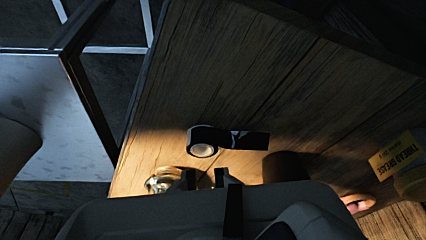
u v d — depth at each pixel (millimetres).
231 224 135
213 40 233
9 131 492
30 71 408
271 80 269
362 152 374
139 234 153
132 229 155
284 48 240
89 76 1474
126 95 1589
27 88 437
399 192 317
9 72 410
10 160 480
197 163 402
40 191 2677
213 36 230
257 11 213
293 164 351
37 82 426
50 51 391
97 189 2632
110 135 615
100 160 617
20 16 1199
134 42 1299
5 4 1156
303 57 250
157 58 250
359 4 703
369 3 670
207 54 245
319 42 235
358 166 405
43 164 634
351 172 420
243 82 272
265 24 221
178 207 172
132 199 185
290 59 249
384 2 716
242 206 155
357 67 256
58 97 453
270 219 156
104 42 1301
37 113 486
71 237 147
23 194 2743
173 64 255
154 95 289
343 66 255
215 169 235
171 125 329
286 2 835
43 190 2661
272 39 232
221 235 129
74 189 2636
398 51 550
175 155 384
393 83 272
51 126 517
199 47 239
